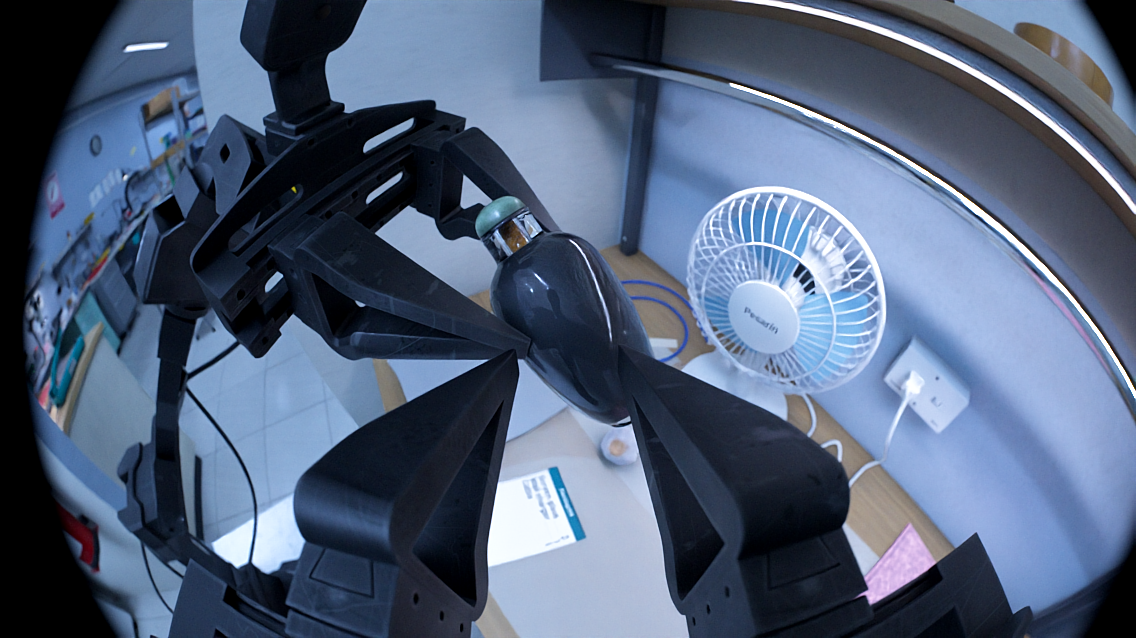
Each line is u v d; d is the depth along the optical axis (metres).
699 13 0.433
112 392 0.384
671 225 0.715
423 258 0.614
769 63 0.393
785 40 0.353
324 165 0.110
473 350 0.115
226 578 0.175
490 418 0.085
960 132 0.220
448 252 0.640
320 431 1.228
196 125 3.220
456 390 0.078
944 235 0.288
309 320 0.104
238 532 0.376
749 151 0.495
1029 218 0.176
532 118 0.570
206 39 0.148
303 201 0.107
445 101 0.463
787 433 0.055
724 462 0.050
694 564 0.069
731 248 0.333
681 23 0.470
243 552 0.352
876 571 0.319
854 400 0.480
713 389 0.076
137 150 1.460
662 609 0.323
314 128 0.098
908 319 0.367
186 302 0.114
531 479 0.438
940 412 0.319
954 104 0.211
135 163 1.480
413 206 0.163
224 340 1.481
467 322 0.103
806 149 0.414
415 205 0.162
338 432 1.244
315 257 0.078
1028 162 0.154
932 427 0.332
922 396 0.342
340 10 0.075
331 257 0.082
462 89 0.466
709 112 0.522
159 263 0.083
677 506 0.076
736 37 0.410
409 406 0.068
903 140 0.290
